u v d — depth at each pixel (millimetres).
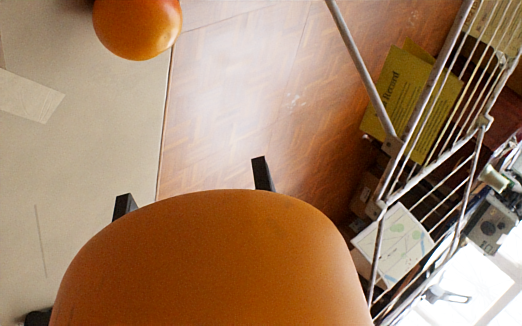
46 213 399
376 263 1115
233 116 2046
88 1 306
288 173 2790
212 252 105
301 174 2930
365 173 3744
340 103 2693
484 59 3353
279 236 110
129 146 421
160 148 455
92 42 328
